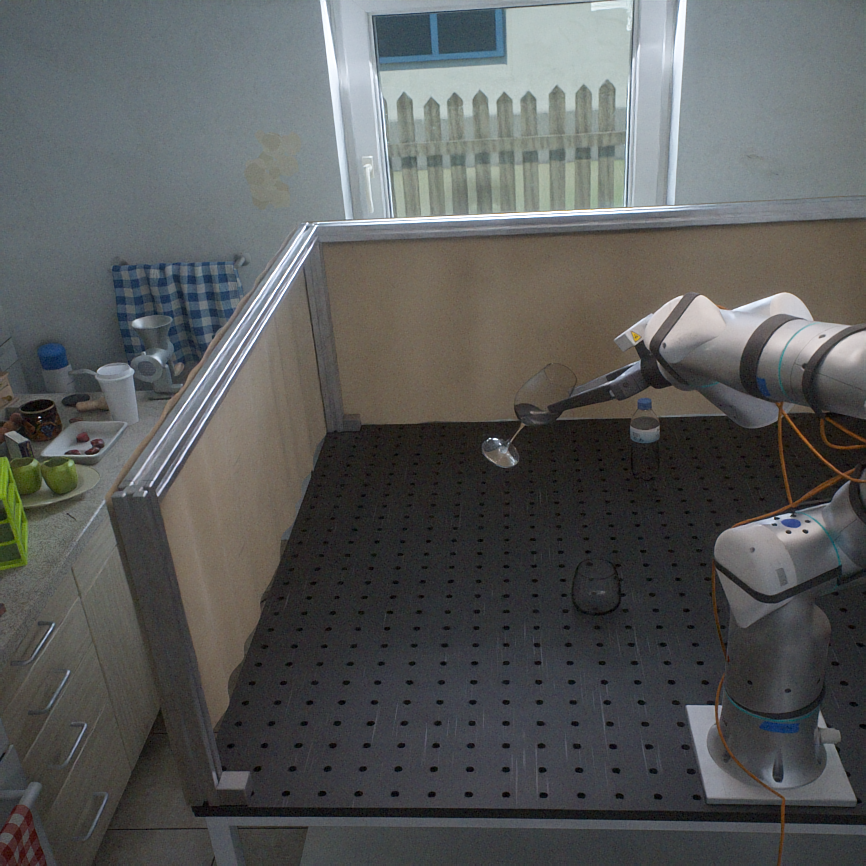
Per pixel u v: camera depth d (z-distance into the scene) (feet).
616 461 7.856
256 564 6.418
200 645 5.237
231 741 5.364
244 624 6.086
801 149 9.307
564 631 6.019
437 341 8.319
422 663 5.833
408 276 8.038
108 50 9.189
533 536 6.966
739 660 4.647
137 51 9.179
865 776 4.920
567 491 7.487
